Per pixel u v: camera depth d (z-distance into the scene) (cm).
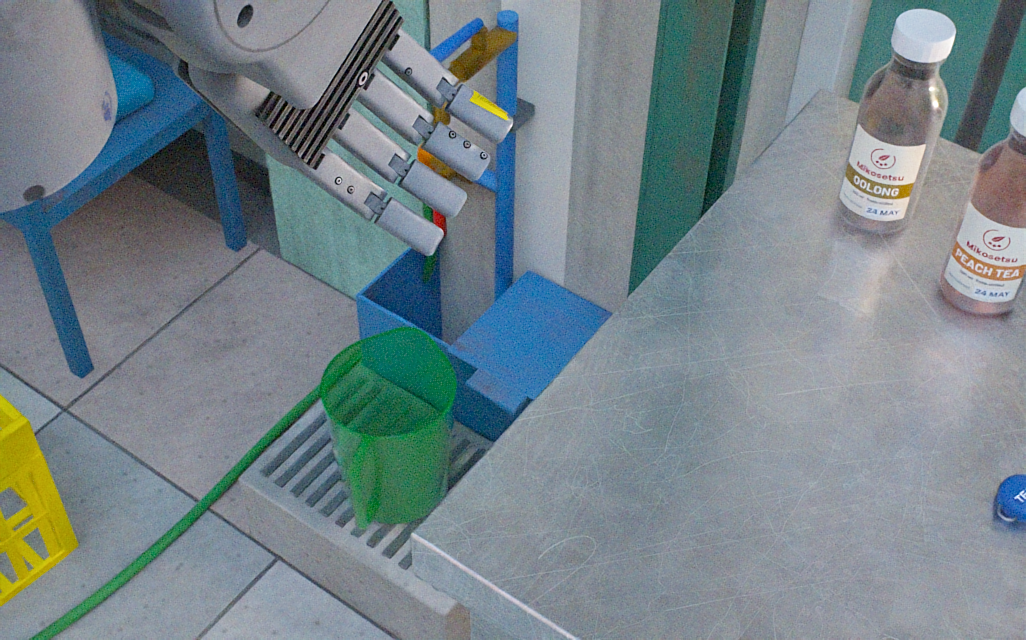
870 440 86.9
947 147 106.4
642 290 95.9
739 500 83.8
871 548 81.5
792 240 99.3
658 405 88.9
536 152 157.2
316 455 166.8
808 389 89.8
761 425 87.8
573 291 168.8
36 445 157.2
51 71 35.2
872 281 96.5
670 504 83.6
